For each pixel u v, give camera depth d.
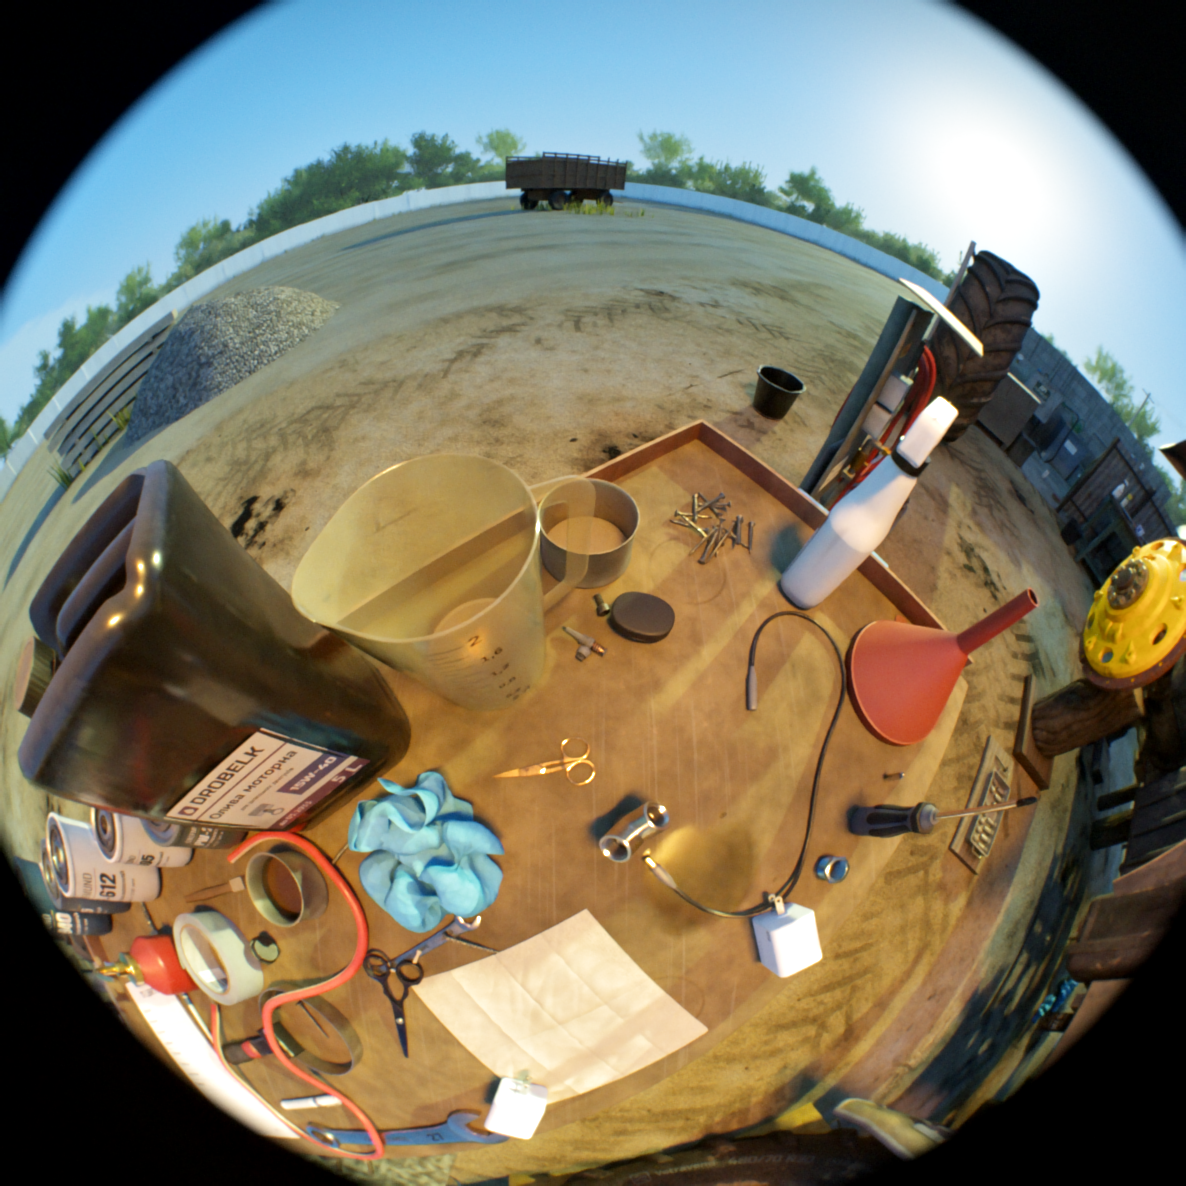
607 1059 0.134
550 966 0.195
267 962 0.115
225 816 0.124
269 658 0.133
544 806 0.281
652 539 0.447
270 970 0.117
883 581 0.423
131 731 0.058
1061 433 3.010
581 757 0.305
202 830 0.144
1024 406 2.396
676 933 0.220
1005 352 1.336
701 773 0.306
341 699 0.194
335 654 0.227
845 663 0.373
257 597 0.143
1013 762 0.993
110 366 1.530
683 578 0.420
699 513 0.477
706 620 0.393
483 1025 0.147
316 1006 0.104
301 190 17.280
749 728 0.331
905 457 0.230
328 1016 0.101
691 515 0.469
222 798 0.118
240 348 2.318
